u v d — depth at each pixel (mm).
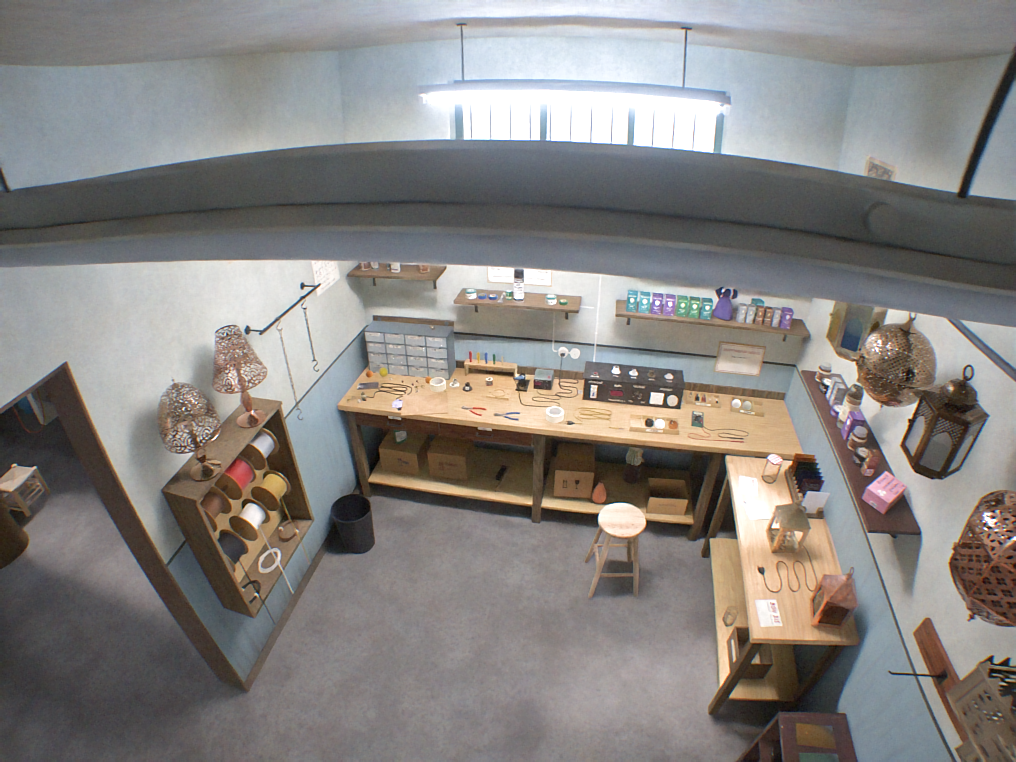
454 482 3920
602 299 3439
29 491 3677
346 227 309
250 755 2299
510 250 327
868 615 1918
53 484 4010
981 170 1422
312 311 3148
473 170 327
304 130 2747
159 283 1899
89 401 1601
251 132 2300
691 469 3871
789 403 3420
